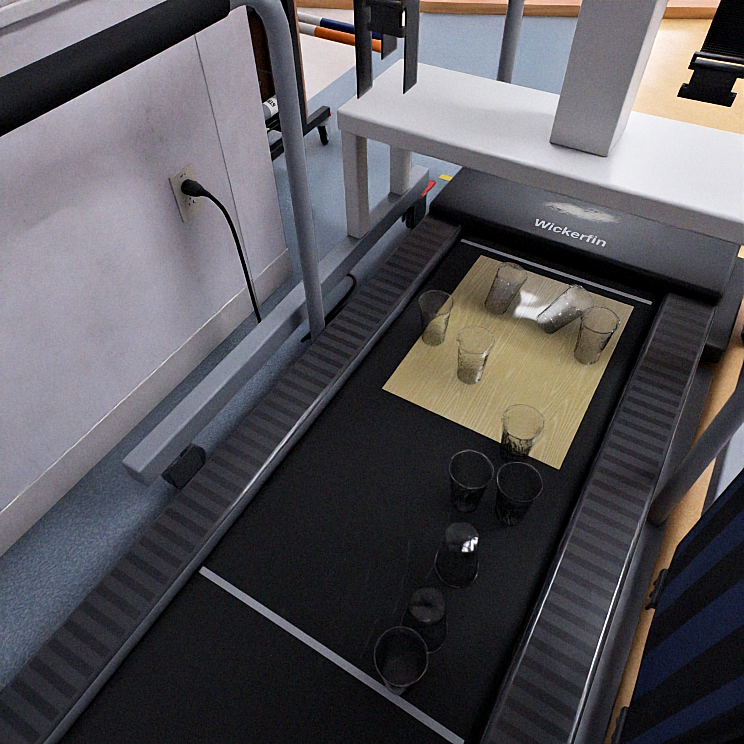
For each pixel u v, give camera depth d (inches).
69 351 47.52
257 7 34.63
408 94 54.19
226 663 37.17
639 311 55.95
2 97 24.26
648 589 46.71
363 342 53.69
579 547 40.96
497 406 49.22
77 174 42.18
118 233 47.17
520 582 39.94
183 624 38.72
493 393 50.09
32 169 39.29
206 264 57.66
